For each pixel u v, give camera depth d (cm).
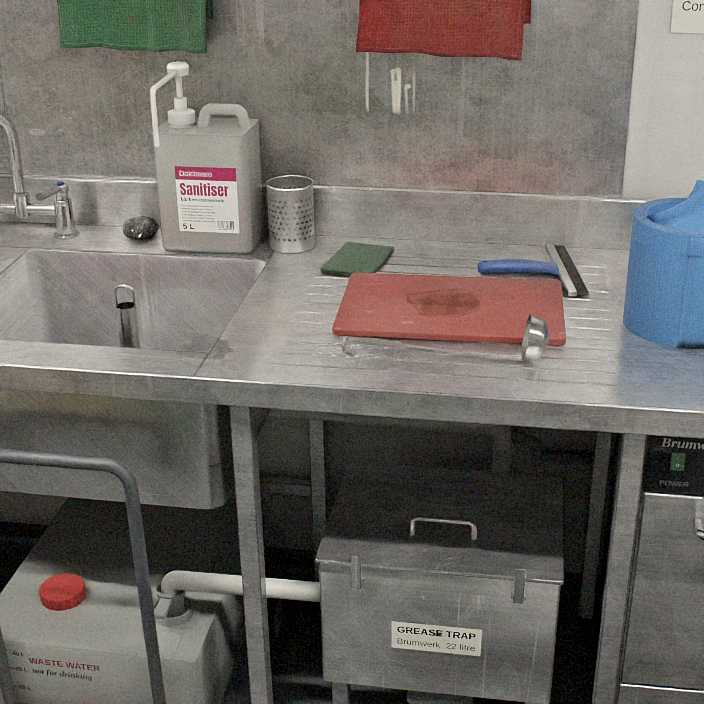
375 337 183.8
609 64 205.0
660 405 161.8
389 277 203.2
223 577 204.8
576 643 248.8
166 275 221.3
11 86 226.6
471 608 195.0
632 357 175.9
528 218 218.7
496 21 199.8
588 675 239.5
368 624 200.4
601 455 232.3
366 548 197.2
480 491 213.0
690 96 205.3
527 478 216.8
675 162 211.1
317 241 224.5
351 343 181.9
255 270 217.5
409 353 178.3
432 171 219.6
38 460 180.5
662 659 188.1
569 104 209.4
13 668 207.9
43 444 192.7
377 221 224.3
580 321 188.3
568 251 217.6
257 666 198.4
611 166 213.2
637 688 191.6
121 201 231.8
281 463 255.9
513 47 200.6
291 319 190.7
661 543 178.1
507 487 214.1
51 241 226.9
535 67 207.5
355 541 199.2
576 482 245.0
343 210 224.5
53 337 232.0
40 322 229.5
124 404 186.2
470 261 213.6
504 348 179.5
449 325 184.2
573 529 250.4
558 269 205.2
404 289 198.1
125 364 176.2
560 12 202.5
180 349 228.2
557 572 190.2
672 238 171.9
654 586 181.9
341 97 216.2
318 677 240.4
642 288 179.2
